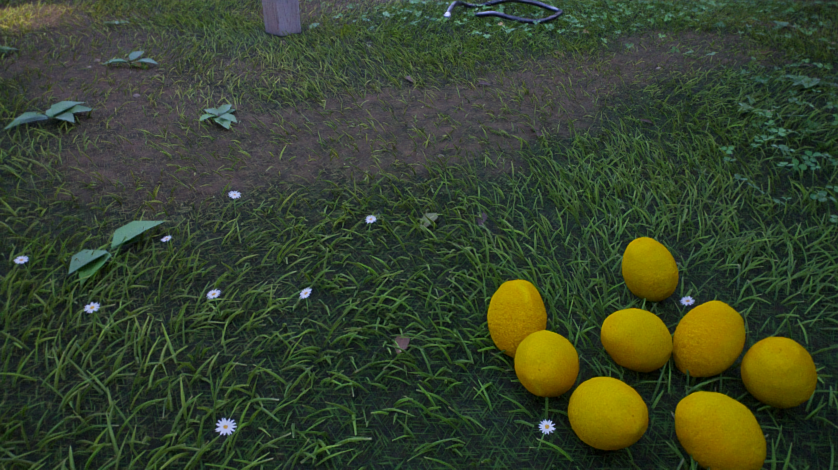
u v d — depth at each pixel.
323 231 0.723
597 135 1.031
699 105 1.196
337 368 0.522
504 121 1.076
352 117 1.070
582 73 1.372
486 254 0.681
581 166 0.881
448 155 0.934
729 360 0.494
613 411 0.407
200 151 0.921
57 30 1.599
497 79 1.301
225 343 0.542
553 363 0.455
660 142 1.012
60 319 0.558
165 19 1.757
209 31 1.524
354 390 0.500
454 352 0.545
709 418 0.410
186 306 0.549
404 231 0.729
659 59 1.513
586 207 0.798
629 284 0.602
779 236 0.714
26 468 0.423
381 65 1.376
